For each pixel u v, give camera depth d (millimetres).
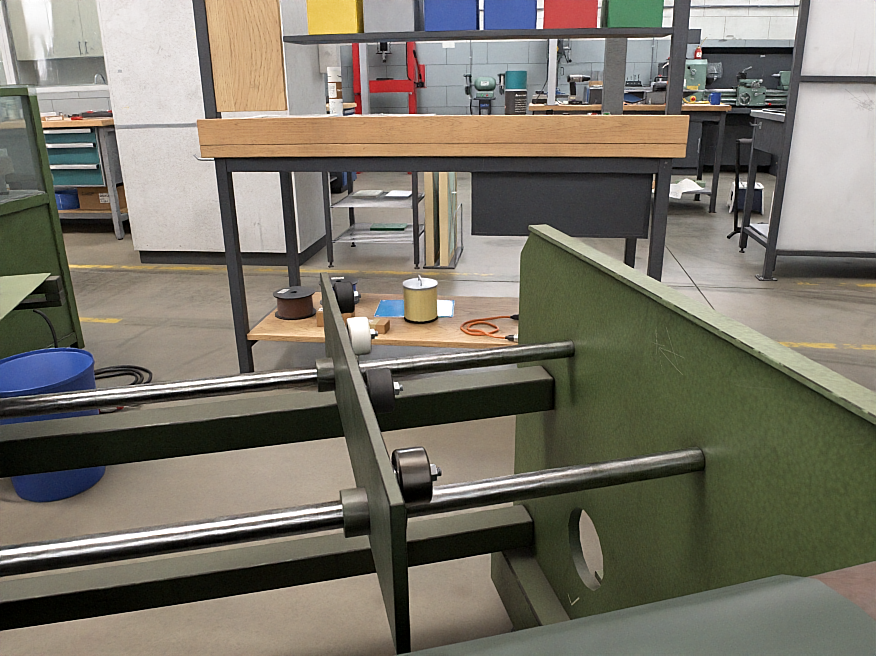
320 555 1208
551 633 335
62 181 4843
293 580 1210
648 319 817
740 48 7561
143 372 2651
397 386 713
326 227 4030
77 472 1836
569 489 695
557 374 1115
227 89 2102
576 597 1121
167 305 3456
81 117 4755
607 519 979
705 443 724
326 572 1221
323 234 4527
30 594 1111
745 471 661
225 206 2241
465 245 4601
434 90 8383
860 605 338
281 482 1908
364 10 1965
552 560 1217
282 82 2072
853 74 3352
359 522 637
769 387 616
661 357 796
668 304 752
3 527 1713
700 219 5351
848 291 3516
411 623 1401
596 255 952
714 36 7736
